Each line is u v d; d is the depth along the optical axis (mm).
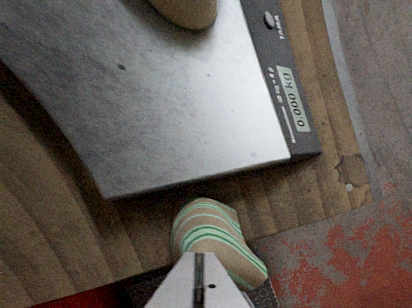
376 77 1568
